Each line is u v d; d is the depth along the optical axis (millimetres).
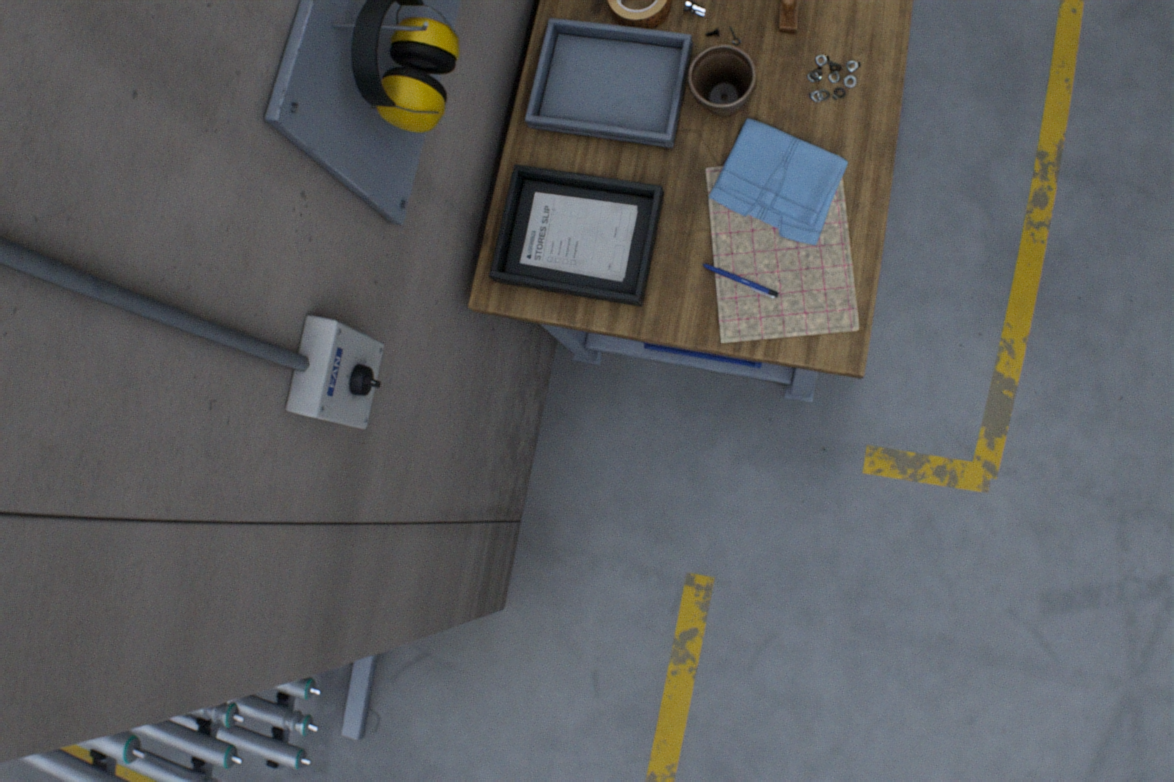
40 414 760
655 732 2415
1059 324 2515
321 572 1387
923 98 2682
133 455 906
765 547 2485
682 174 1787
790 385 2557
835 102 1784
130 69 814
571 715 2446
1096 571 2373
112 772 1371
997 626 2375
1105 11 2678
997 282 2557
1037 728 2306
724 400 2574
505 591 2509
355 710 2465
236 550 1133
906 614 2410
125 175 836
